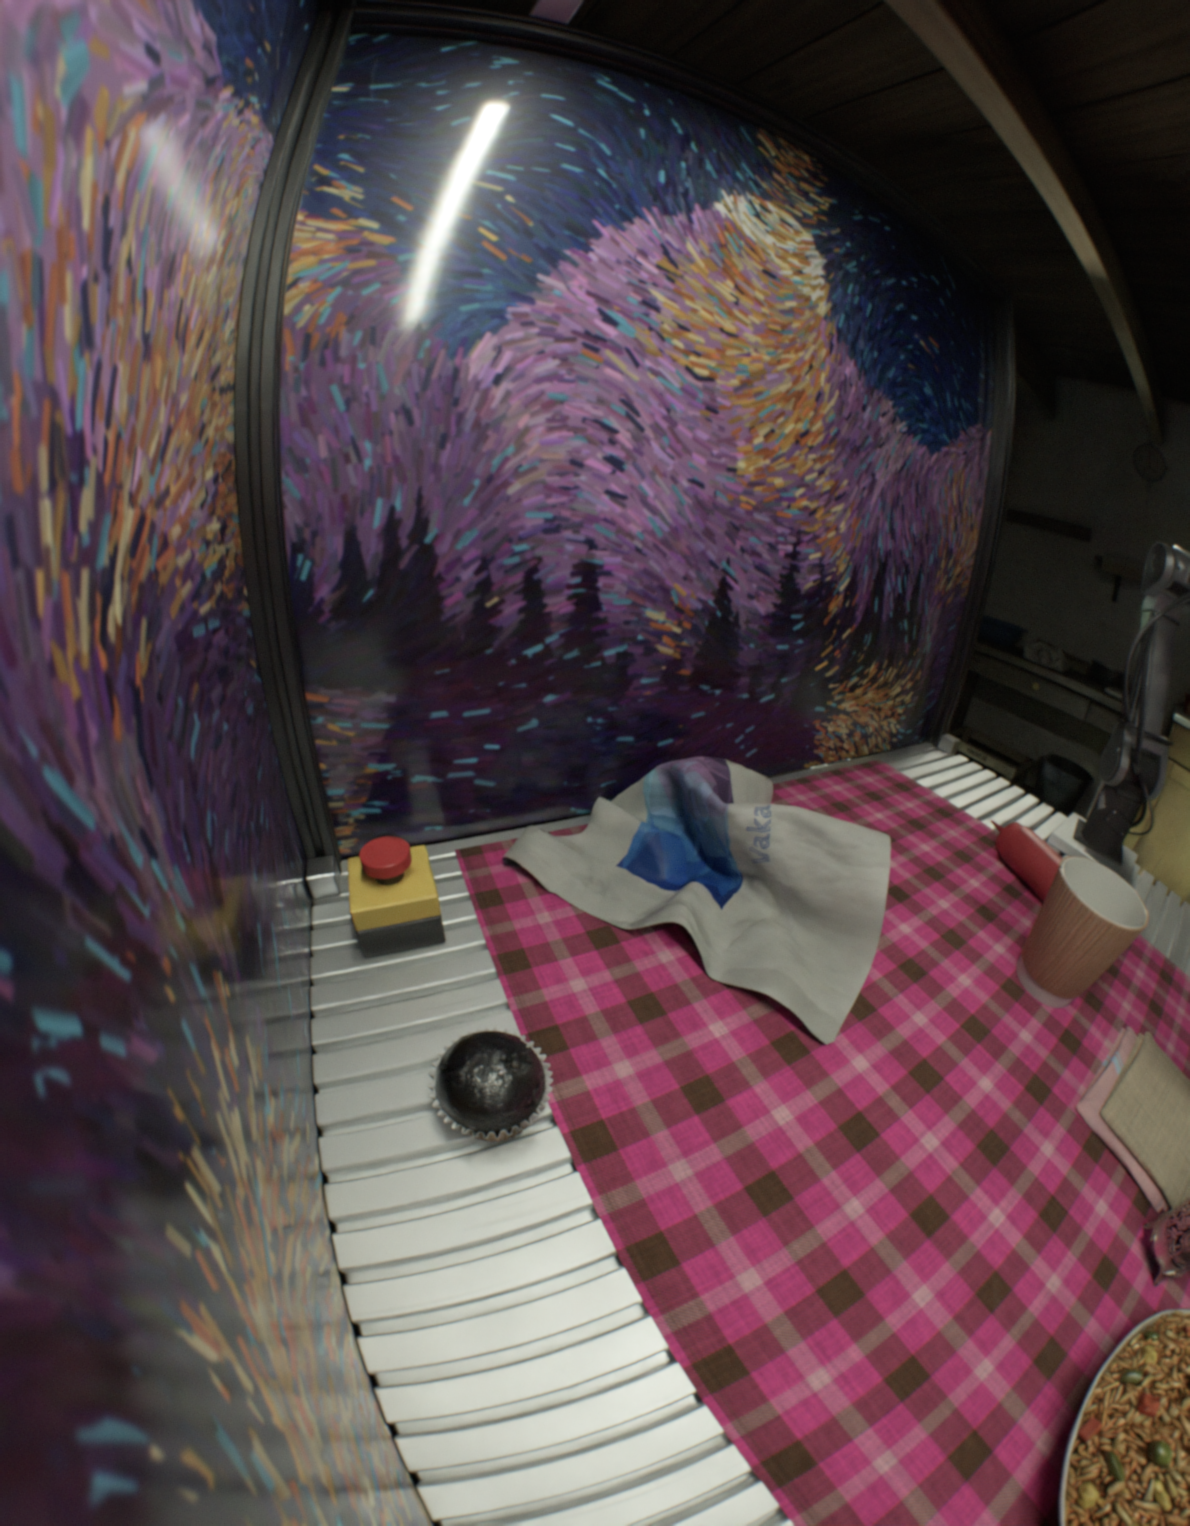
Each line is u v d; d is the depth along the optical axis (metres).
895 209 0.310
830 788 0.644
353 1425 0.069
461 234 0.252
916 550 0.594
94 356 0.075
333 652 0.381
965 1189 0.190
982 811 0.603
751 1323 0.148
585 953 0.384
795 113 0.405
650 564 0.457
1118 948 0.246
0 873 0.061
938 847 0.522
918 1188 0.200
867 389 0.445
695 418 0.401
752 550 0.493
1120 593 1.310
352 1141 0.233
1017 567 1.756
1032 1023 0.291
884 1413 0.076
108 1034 0.087
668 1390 0.118
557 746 0.512
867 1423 0.074
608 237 0.287
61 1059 0.064
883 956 0.377
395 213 0.223
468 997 0.340
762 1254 0.183
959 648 0.729
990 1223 0.162
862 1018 0.322
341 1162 0.220
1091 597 1.449
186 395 0.161
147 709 0.149
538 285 0.296
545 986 0.353
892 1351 0.111
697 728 0.576
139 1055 0.098
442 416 0.327
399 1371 0.123
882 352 0.426
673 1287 0.171
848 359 0.418
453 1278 0.171
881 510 0.536
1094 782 1.582
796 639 0.576
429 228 0.241
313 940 0.371
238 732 0.269
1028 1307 0.098
